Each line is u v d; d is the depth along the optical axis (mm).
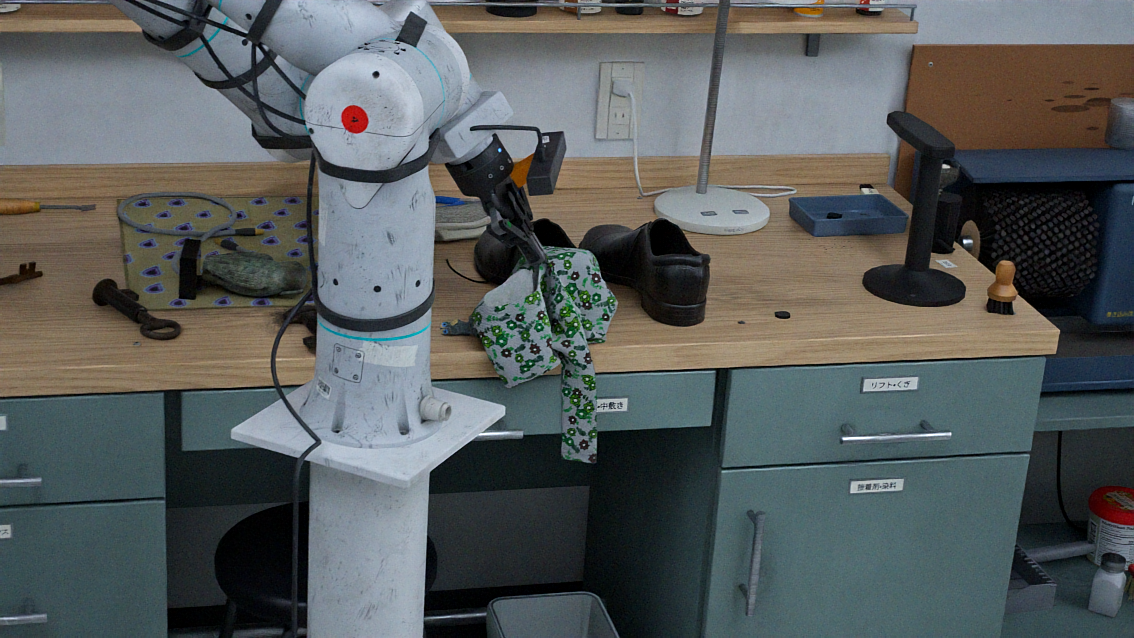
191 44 2277
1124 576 3302
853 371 2662
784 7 3019
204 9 2256
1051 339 2714
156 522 2505
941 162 2746
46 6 2829
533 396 2563
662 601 2955
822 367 2649
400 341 2150
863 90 3228
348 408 2168
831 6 3035
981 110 3266
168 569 3259
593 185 3143
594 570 3337
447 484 3269
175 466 3143
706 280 2628
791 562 2755
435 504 3330
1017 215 3075
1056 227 3083
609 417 2601
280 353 2474
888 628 2837
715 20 3002
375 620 2264
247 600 2686
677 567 2876
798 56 3179
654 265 2630
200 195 2975
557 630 3053
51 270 2682
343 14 2124
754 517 2686
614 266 2753
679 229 2700
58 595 2512
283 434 2186
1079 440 3590
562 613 3046
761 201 3071
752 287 2787
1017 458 2778
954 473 2763
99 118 2952
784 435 2675
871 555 2782
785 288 2791
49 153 2955
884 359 2664
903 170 3274
